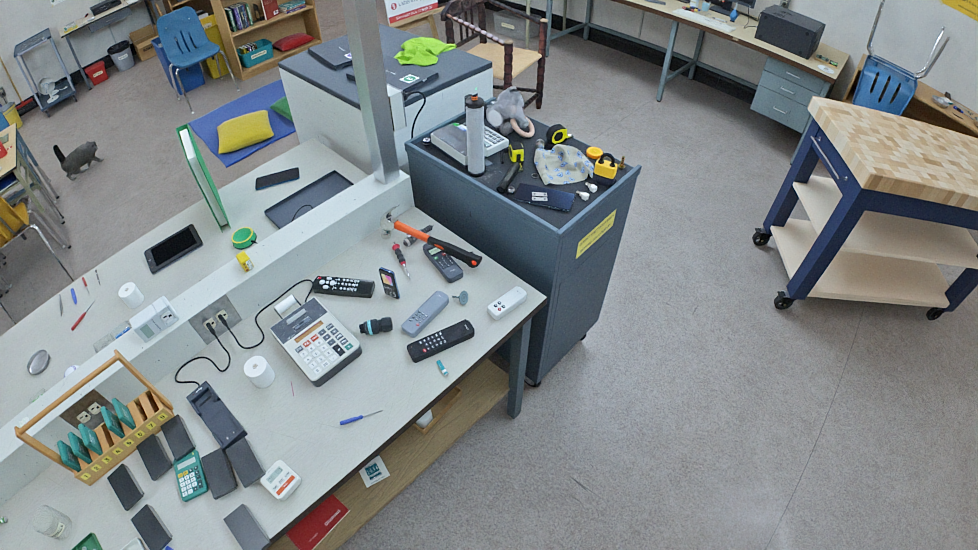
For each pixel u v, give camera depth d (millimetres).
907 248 1782
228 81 3959
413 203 1511
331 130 1782
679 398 1867
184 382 1067
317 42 4278
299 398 1059
